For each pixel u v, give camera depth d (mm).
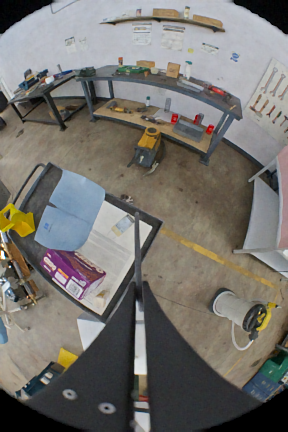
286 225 625
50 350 809
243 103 1030
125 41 759
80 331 399
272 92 553
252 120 1137
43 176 604
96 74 1033
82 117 1952
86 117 1946
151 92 1630
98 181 1539
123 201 547
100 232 528
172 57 898
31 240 501
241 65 546
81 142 1738
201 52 661
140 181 1548
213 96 872
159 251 1327
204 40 461
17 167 1631
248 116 1131
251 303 712
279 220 759
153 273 1260
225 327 1026
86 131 1815
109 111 1726
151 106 1784
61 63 1174
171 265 1286
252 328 510
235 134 1561
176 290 1207
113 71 1049
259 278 1205
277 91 494
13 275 776
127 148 1696
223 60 625
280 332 766
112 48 905
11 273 764
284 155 795
